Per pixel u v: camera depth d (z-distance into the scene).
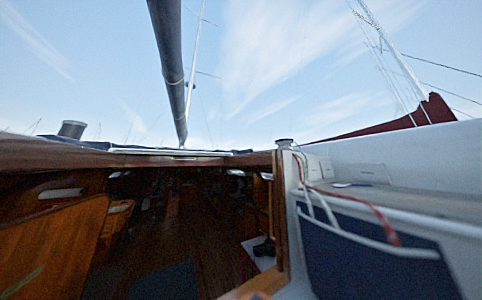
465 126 0.391
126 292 1.311
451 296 0.179
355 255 0.233
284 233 0.388
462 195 0.321
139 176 4.131
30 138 0.272
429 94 2.425
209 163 1.046
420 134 0.461
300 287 0.343
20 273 0.345
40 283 0.398
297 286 0.346
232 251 1.910
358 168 0.557
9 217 0.999
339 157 0.656
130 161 0.787
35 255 0.376
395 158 0.482
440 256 0.192
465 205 0.247
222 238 2.252
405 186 0.446
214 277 1.472
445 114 2.196
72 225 0.487
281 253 0.392
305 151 0.860
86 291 1.325
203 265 1.651
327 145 0.750
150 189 4.175
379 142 0.550
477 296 0.167
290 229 0.402
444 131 0.420
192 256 1.817
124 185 3.880
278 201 0.449
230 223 2.824
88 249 0.583
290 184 0.465
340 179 0.625
